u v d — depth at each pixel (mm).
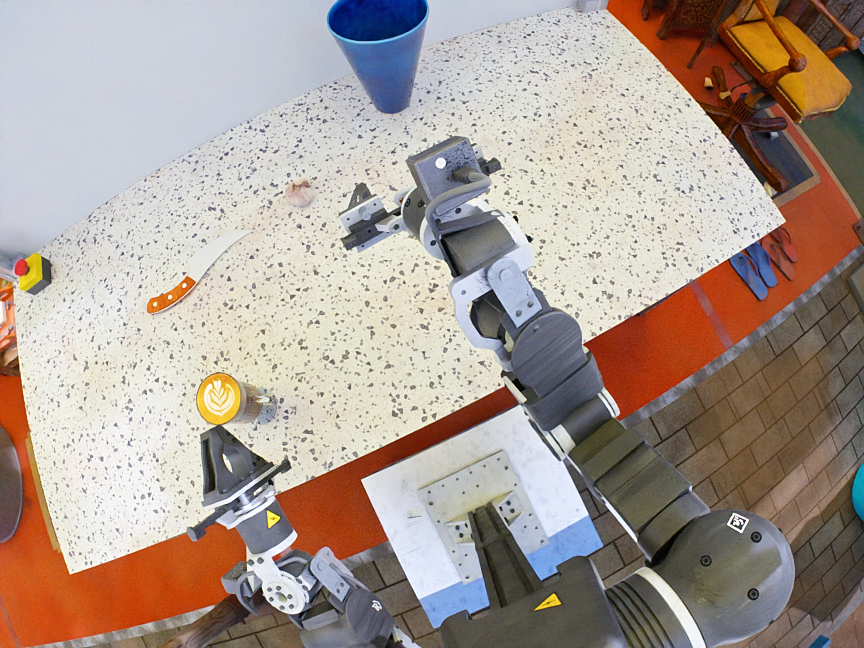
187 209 812
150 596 1280
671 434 1396
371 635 391
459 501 926
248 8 625
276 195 809
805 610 1147
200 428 691
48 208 736
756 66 1139
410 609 1272
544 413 371
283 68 789
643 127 829
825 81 1064
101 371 724
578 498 925
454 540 895
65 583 1276
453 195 257
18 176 619
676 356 1472
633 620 235
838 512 1249
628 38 910
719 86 1673
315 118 858
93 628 1224
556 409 376
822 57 1097
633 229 763
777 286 1528
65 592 1264
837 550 1203
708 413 1407
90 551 626
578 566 324
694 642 212
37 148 603
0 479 1271
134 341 738
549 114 841
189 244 789
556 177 797
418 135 834
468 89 865
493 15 891
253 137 853
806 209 1626
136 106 676
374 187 803
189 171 839
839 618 1106
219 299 754
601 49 897
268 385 708
